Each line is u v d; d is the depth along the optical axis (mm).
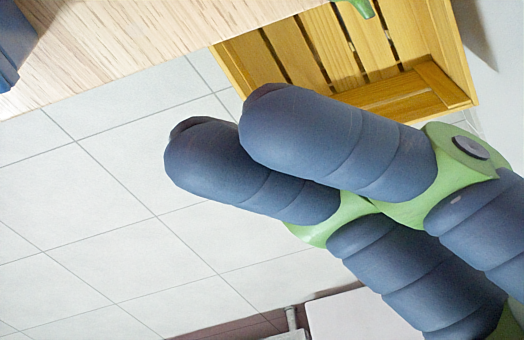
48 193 1395
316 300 1719
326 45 958
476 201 74
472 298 84
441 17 785
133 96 1218
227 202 85
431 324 86
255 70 981
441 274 85
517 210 73
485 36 855
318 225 92
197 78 1199
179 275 1658
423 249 86
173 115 1260
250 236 1562
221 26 310
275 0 301
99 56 317
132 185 1397
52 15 298
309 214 88
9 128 1252
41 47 310
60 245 1530
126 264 1606
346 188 77
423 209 79
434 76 942
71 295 1687
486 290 85
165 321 1817
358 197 87
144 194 1422
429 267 85
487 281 86
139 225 1499
